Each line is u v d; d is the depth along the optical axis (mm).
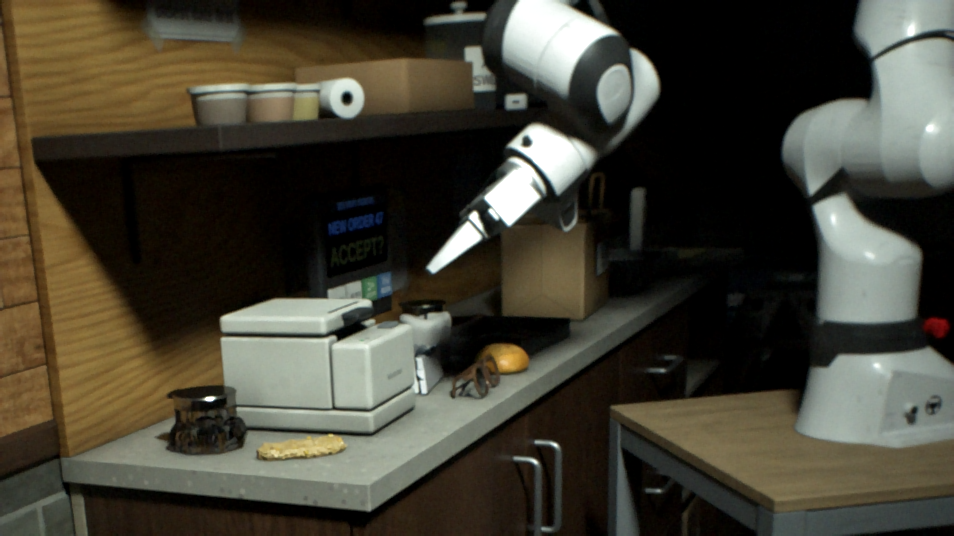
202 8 1533
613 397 2069
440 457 1385
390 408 1443
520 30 1344
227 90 1281
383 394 1420
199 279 1591
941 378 1446
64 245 1351
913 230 3957
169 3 1474
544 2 1348
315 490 1256
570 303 2084
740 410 1641
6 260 1302
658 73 3658
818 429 1480
